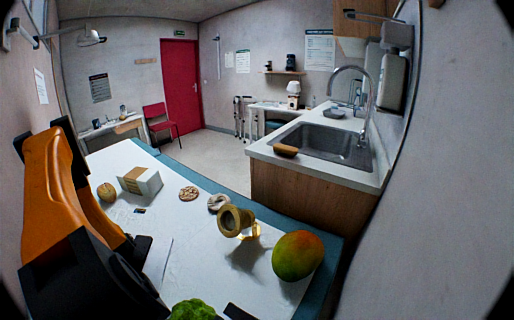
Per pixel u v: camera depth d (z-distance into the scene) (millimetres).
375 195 409
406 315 77
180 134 3304
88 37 370
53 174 75
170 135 2922
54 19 520
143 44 1993
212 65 2923
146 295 64
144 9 1544
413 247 144
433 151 166
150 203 606
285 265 318
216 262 403
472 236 52
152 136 2702
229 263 403
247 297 312
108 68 1673
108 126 1674
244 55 2458
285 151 562
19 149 68
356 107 1259
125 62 1868
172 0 1527
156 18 1957
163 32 2187
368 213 440
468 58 71
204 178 792
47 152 84
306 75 2064
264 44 2190
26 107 229
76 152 152
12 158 127
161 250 407
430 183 158
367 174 458
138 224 496
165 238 450
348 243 528
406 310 83
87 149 1712
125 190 656
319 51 1812
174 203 620
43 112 412
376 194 402
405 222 199
